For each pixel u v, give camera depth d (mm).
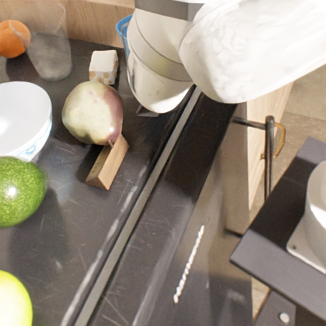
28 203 466
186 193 524
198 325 635
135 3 355
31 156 555
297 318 696
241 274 879
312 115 1628
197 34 289
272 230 595
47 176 540
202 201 548
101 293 466
